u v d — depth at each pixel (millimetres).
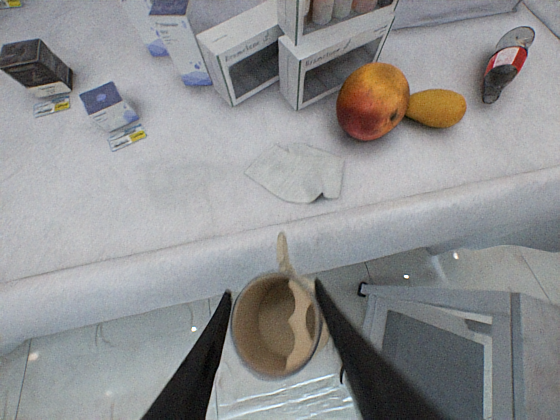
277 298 257
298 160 398
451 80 483
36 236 357
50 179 395
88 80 485
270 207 374
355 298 1011
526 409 268
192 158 410
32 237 356
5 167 404
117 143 421
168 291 367
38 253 347
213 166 404
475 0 527
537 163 404
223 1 461
